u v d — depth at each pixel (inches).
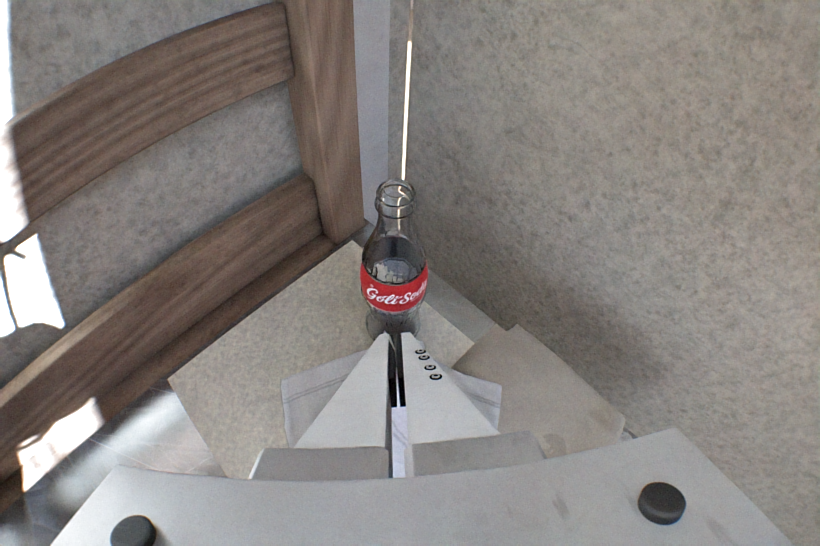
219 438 10.50
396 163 19.84
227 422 10.86
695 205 9.82
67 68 5.97
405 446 6.96
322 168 12.51
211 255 11.84
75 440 9.69
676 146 9.30
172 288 11.18
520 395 11.42
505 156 14.77
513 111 13.10
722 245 9.72
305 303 13.82
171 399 11.18
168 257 11.98
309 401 11.50
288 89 10.90
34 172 5.72
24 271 7.52
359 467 2.27
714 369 12.25
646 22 7.78
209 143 10.72
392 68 14.90
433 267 24.68
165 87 7.29
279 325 13.18
